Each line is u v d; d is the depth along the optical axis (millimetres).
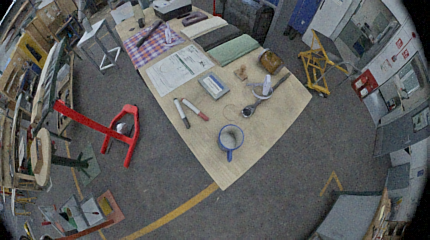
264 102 543
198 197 1205
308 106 1519
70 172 1221
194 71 599
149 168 1302
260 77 587
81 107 1579
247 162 464
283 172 1259
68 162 923
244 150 479
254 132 501
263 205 1152
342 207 746
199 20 742
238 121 517
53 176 1152
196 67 607
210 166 463
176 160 1333
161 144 1389
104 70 1805
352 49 2132
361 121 1418
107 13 2870
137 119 1428
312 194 1135
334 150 1295
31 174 732
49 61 934
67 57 1536
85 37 1075
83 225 570
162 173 1287
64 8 1835
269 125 509
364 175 1074
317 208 1059
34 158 437
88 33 1104
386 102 1506
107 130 1084
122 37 744
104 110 1543
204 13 796
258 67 608
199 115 516
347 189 1067
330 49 1108
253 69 603
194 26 697
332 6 944
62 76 1404
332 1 871
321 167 1238
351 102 1553
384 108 1522
